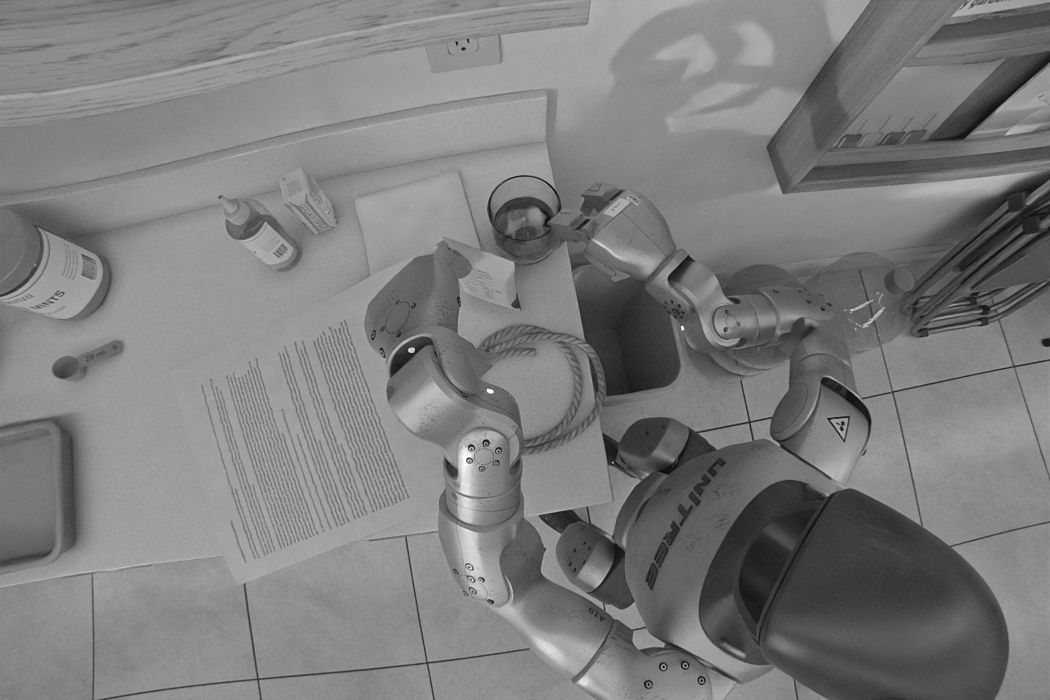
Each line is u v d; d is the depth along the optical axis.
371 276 0.671
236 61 0.271
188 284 0.679
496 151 0.721
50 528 0.609
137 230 0.694
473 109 0.625
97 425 0.639
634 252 0.530
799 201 1.087
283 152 0.626
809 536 0.252
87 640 1.396
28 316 0.667
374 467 0.637
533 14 0.284
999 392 1.587
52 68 0.267
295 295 0.677
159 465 0.631
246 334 0.666
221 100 0.530
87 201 0.618
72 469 0.625
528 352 0.658
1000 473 1.535
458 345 0.366
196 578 1.440
